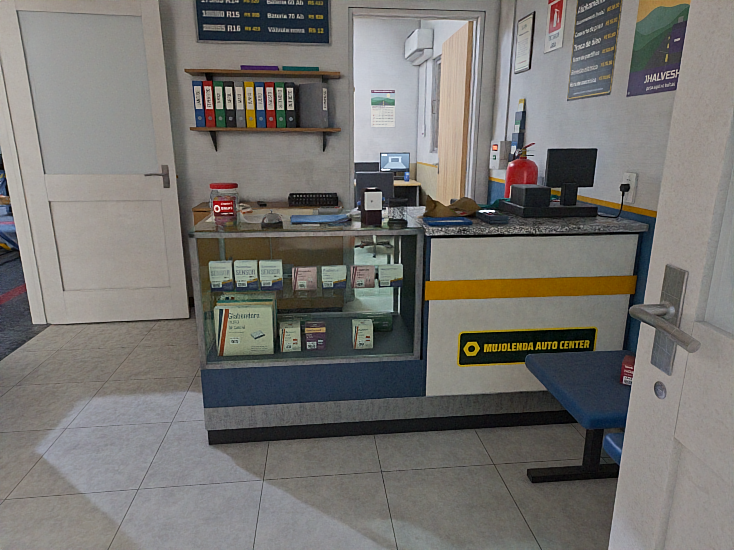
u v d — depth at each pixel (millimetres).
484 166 3804
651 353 738
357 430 2165
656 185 1964
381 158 6270
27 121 3118
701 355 639
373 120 6282
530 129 3078
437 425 2201
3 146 3178
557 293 2065
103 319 3489
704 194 629
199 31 3354
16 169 3208
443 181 4565
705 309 648
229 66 3438
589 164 2209
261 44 3425
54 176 3217
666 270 694
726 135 594
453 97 4150
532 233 1961
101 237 3364
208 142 3547
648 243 2017
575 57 2535
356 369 2058
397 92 6231
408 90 6239
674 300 679
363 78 6147
